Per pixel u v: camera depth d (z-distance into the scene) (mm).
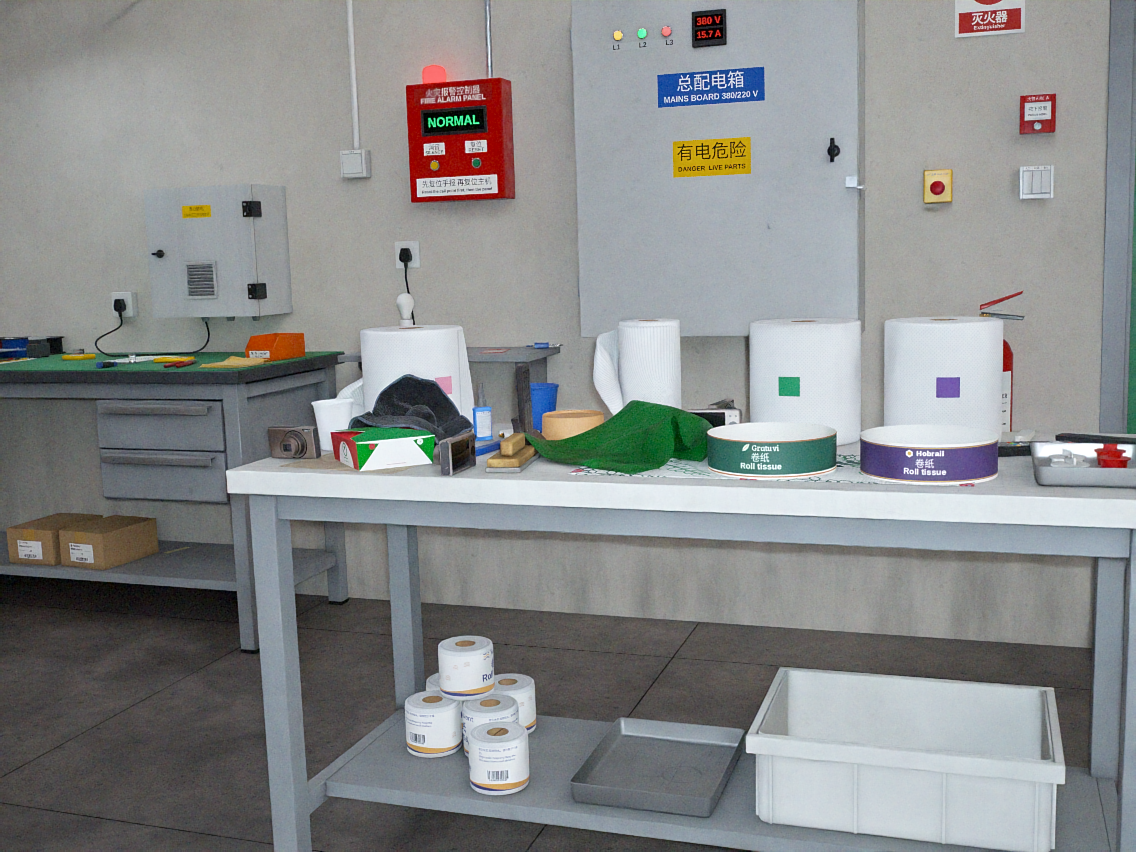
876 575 3611
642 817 2114
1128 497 1651
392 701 3208
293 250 4089
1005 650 3448
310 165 4023
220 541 4350
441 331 2314
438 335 2311
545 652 3564
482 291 3889
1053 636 3472
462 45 3794
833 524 1807
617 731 2450
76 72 4269
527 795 2215
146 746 2955
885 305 3494
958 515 1713
